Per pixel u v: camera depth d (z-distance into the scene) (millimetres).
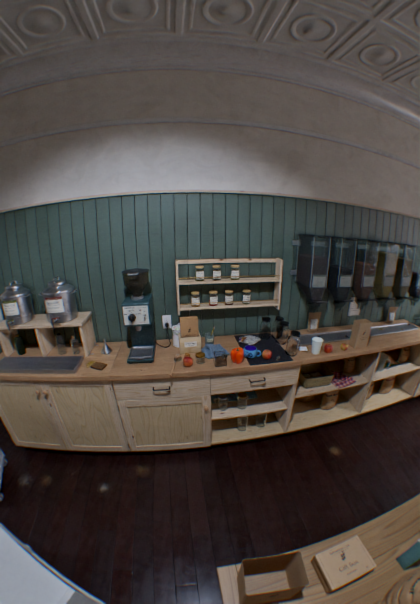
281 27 1000
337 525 1198
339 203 1871
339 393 2444
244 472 1726
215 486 1607
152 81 1381
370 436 1933
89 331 1801
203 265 1884
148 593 836
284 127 1617
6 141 1305
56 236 1630
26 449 1728
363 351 1775
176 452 1927
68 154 1474
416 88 1268
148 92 1410
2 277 1639
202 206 1737
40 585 418
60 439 1668
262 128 1622
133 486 1570
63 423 1627
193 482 1641
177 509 1412
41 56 1014
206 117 1543
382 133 1722
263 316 2103
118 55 1204
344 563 463
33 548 938
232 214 1788
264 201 1787
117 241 1725
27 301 1597
